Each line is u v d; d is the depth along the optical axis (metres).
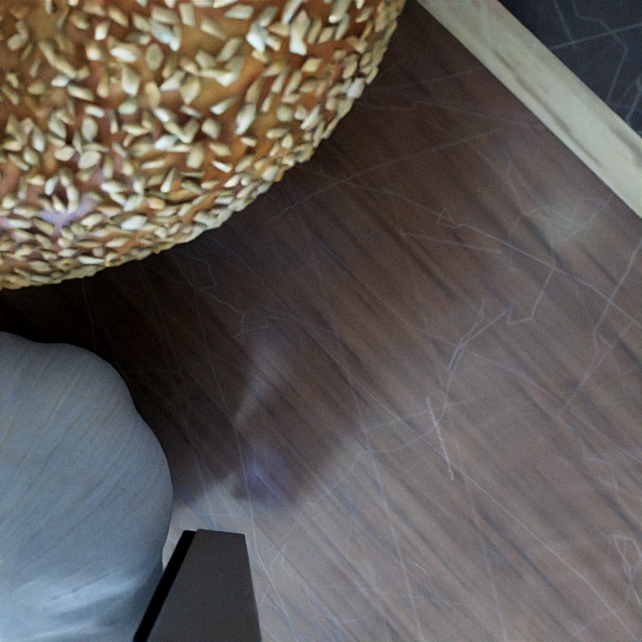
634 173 0.112
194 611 0.106
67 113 0.093
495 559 0.129
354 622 0.139
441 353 0.126
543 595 0.127
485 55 0.116
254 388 0.137
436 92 0.119
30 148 0.097
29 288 0.149
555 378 0.121
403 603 0.135
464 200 0.120
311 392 0.134
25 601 0.112
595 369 0.118
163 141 0.093
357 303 0.129
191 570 0.117
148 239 0.104
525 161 0.117
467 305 0.123
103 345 0.146
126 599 0.120
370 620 0.138
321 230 0.128
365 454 0.133
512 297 0.121
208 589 0.112
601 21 0.110
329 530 0.137
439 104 0.119
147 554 0.119
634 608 0.123
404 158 0.122
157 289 0.140
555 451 0.123
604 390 0.119
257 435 0.139
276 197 0.130
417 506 0.131
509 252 0.120
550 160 0.115
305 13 0.088
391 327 0.128
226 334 0.137
